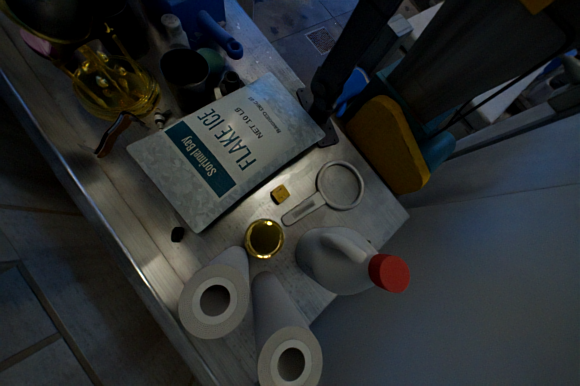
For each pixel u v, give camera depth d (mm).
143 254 308
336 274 273
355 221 476
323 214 462
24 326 188
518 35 309
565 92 469
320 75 382
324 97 406
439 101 458
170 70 396
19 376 164
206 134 350
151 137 356
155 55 464
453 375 337
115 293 311
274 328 168
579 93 452
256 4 1747
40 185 321
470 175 898
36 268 232
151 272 294
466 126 744
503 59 337
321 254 299
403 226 898
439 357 373
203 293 170
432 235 704
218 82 484
